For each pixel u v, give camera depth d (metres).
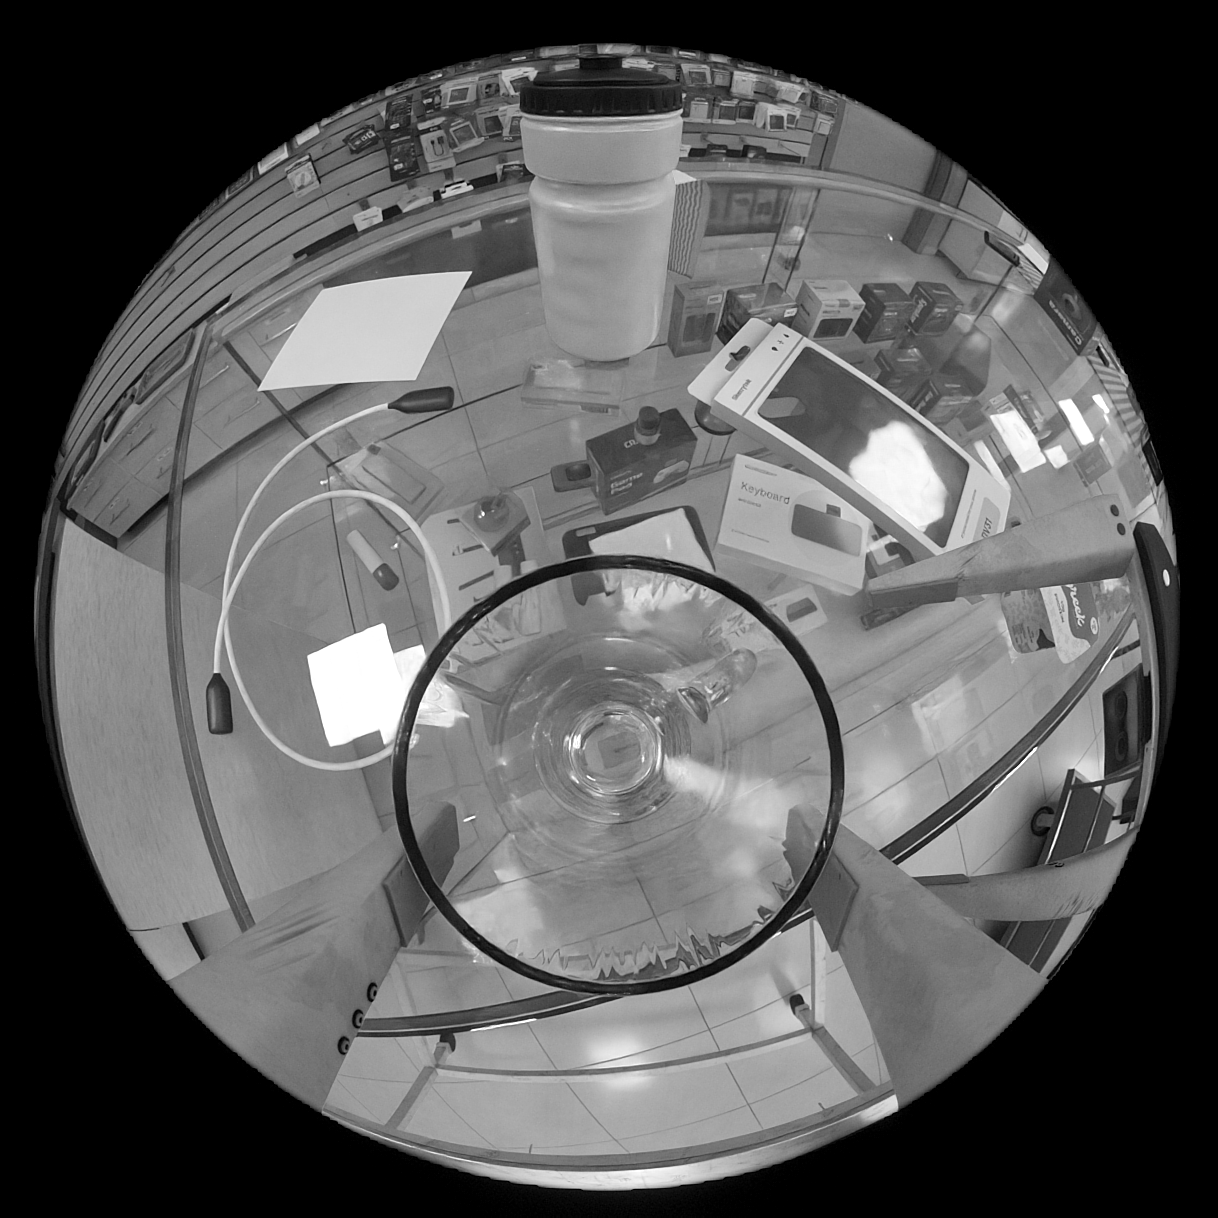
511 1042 0.945
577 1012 0.977
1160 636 0.062
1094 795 0.891
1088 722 1.127
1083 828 0.866
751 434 0.253
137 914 0.243
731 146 1.048
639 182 0.147
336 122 0.478
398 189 0.910
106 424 0.873
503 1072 0.765
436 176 0.922
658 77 0.090
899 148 0.963
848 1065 0.577
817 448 0.243
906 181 1.233
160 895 0.327
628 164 0.134
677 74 0.621
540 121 0.114
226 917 0.991
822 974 0.819
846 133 0.969
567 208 0.160
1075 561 0.096
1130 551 0.079
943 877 0.097
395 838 0.076
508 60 0.444
